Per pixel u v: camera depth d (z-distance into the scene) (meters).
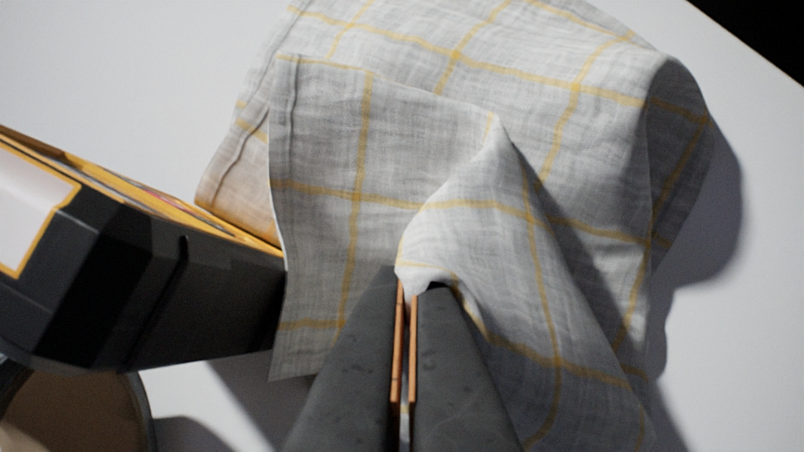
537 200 0.191
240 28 0.249
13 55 0.256
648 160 0.206
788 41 0.844
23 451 0.222
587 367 0.174
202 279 0.130
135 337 0.117
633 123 0.198
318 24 0.236
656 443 0.214
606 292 0.214
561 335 0.171
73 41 0.254
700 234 0.222
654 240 0.222
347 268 0.208
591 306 0.215
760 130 0.225
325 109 0.204
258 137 0.220
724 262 0.220
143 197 0.163
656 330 0.219
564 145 0.204
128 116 0.248
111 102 0.249
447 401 0.117
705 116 0.218
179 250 0.121
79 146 0.248
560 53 0.210
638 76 0.198
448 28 0.222
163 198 0.175
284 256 0.187
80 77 0.252
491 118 0.205
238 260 0.149
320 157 0.203
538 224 0.186
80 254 0.103
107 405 0.217
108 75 0.251
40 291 0.103
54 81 0.253
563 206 0.209
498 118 0.201
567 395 0.167
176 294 0.122
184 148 0.244
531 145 0.207
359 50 0.222
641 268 0.213
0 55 0.256
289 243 0.192
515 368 0.157
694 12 0.233
